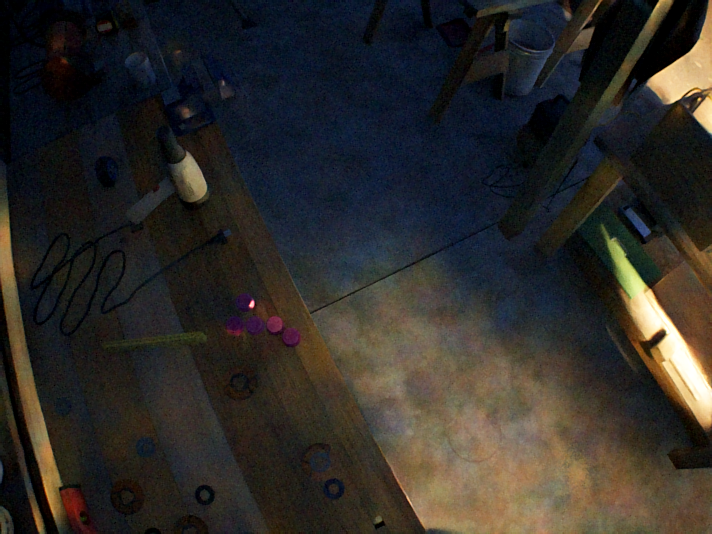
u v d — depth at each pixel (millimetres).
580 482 1603
